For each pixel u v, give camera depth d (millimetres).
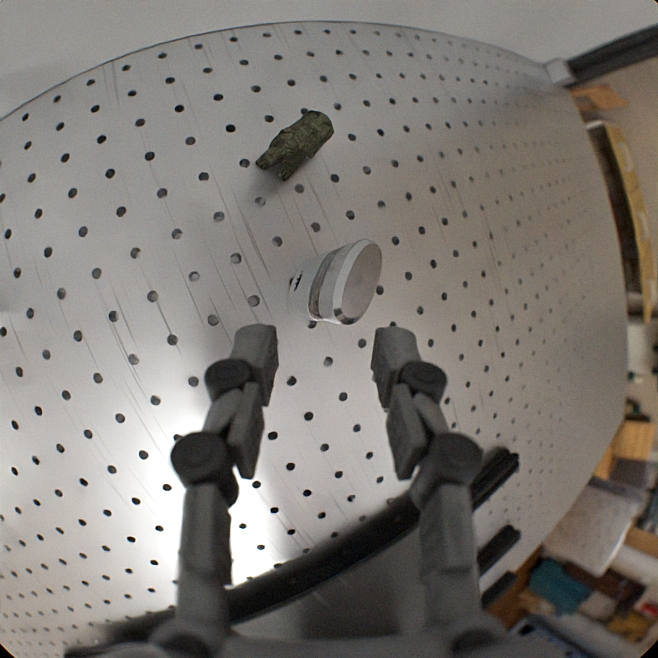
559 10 145
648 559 922
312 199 175
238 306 164
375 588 184
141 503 146
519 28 195
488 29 202
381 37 186
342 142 180
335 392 189
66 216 123
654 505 1508
